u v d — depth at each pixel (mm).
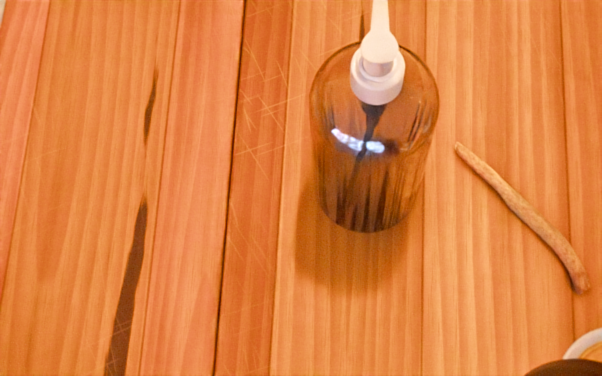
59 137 638
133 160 631
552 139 626
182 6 669
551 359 577
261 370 581
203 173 626
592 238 602
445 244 604
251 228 612
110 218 617
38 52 660
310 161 626
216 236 611
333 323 589
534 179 617
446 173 620
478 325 586
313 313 592
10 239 615
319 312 592
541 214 602
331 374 579
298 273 601
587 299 589
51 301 600
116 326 593
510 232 605
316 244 607
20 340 592
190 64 653
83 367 585
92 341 590
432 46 652
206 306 596
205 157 630
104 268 606
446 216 610
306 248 606
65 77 653
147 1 671
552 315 586
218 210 617
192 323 592
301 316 591
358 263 602
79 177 628
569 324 584
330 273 600
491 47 650
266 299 596
